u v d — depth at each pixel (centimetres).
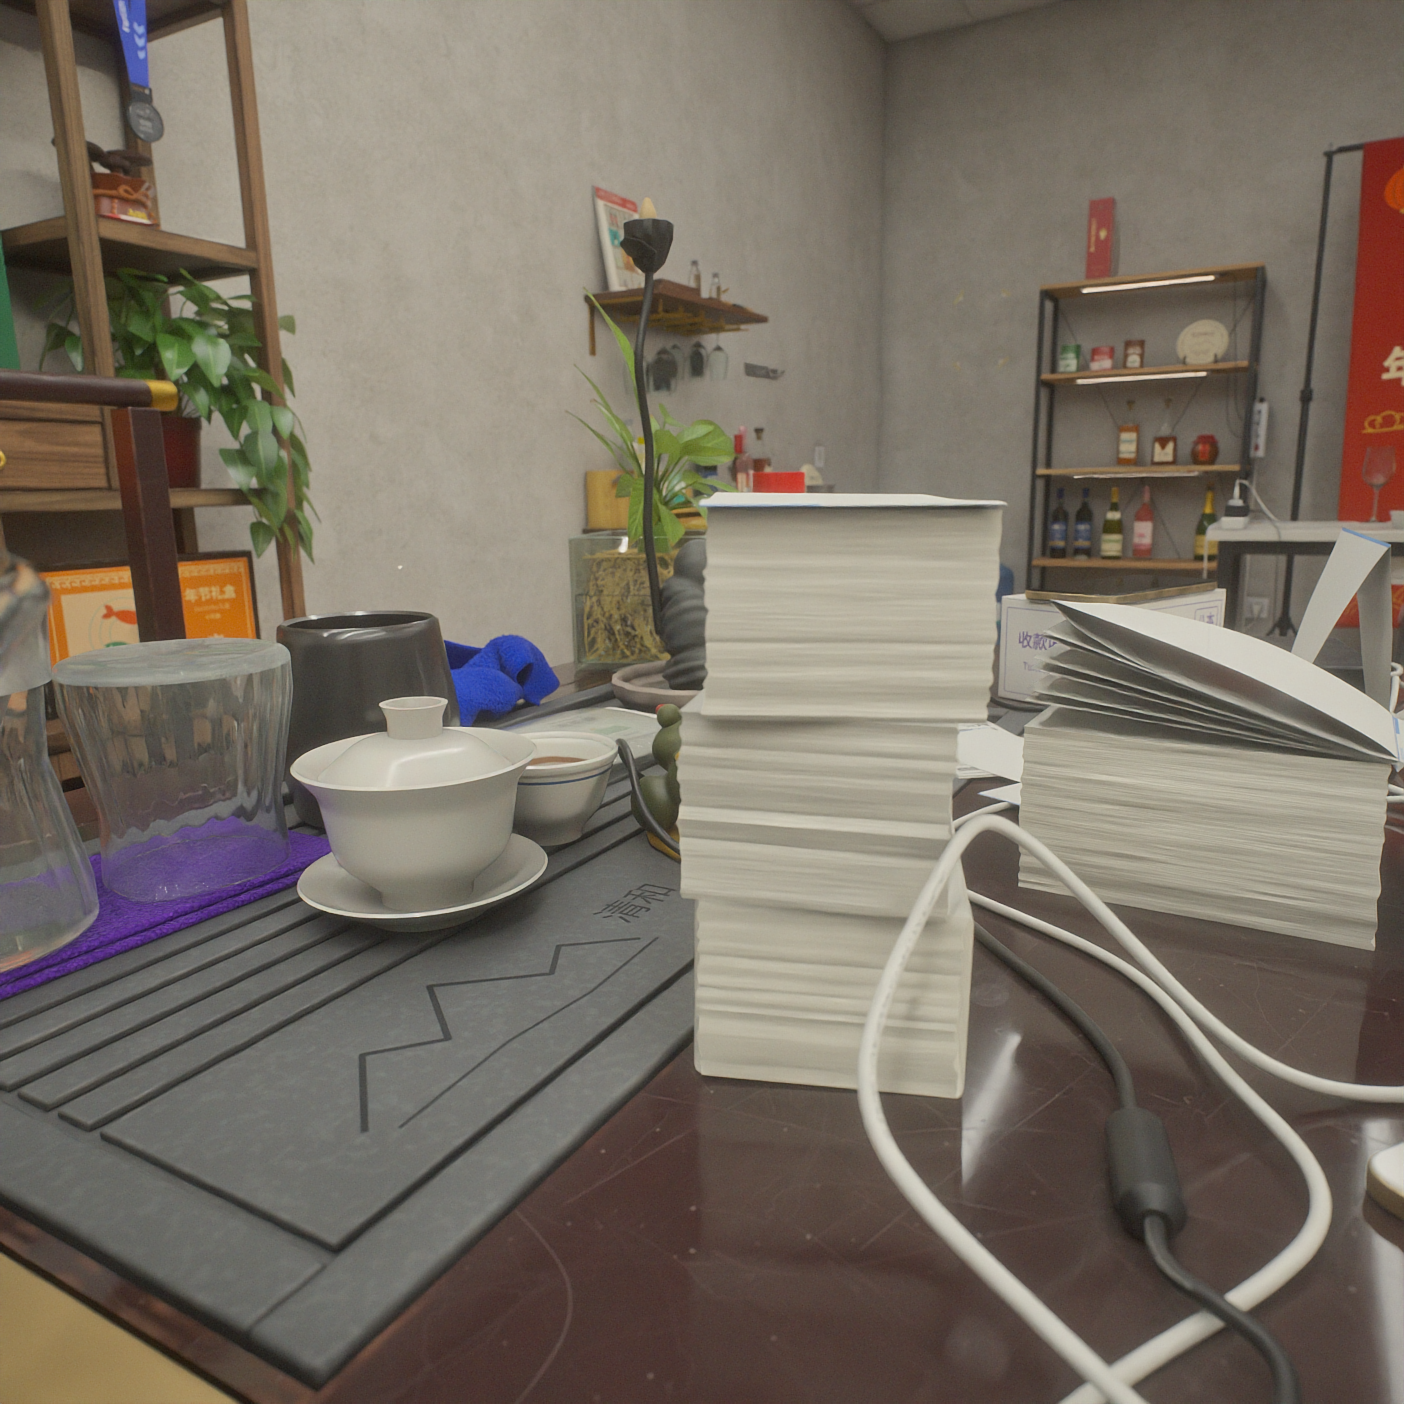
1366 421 378.7
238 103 161.1
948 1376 20.3
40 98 164.4
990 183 453.6
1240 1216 24.5
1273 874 39.2
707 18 332.6
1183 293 425.1
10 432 136.2
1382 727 39.5
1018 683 81.1
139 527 111.7
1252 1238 23.8
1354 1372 20.3
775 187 382.9
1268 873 39.2
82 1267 23.6
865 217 459.4
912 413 488.6
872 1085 22.2
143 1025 35.2
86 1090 31.5
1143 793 41.0
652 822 47.5
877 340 484.4
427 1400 20.0
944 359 476.9
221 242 160.2
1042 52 434.5
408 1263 23.2
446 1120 29.3
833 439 449.4
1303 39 390.9
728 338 361.8
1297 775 38.3
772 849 28.6
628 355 97.9
